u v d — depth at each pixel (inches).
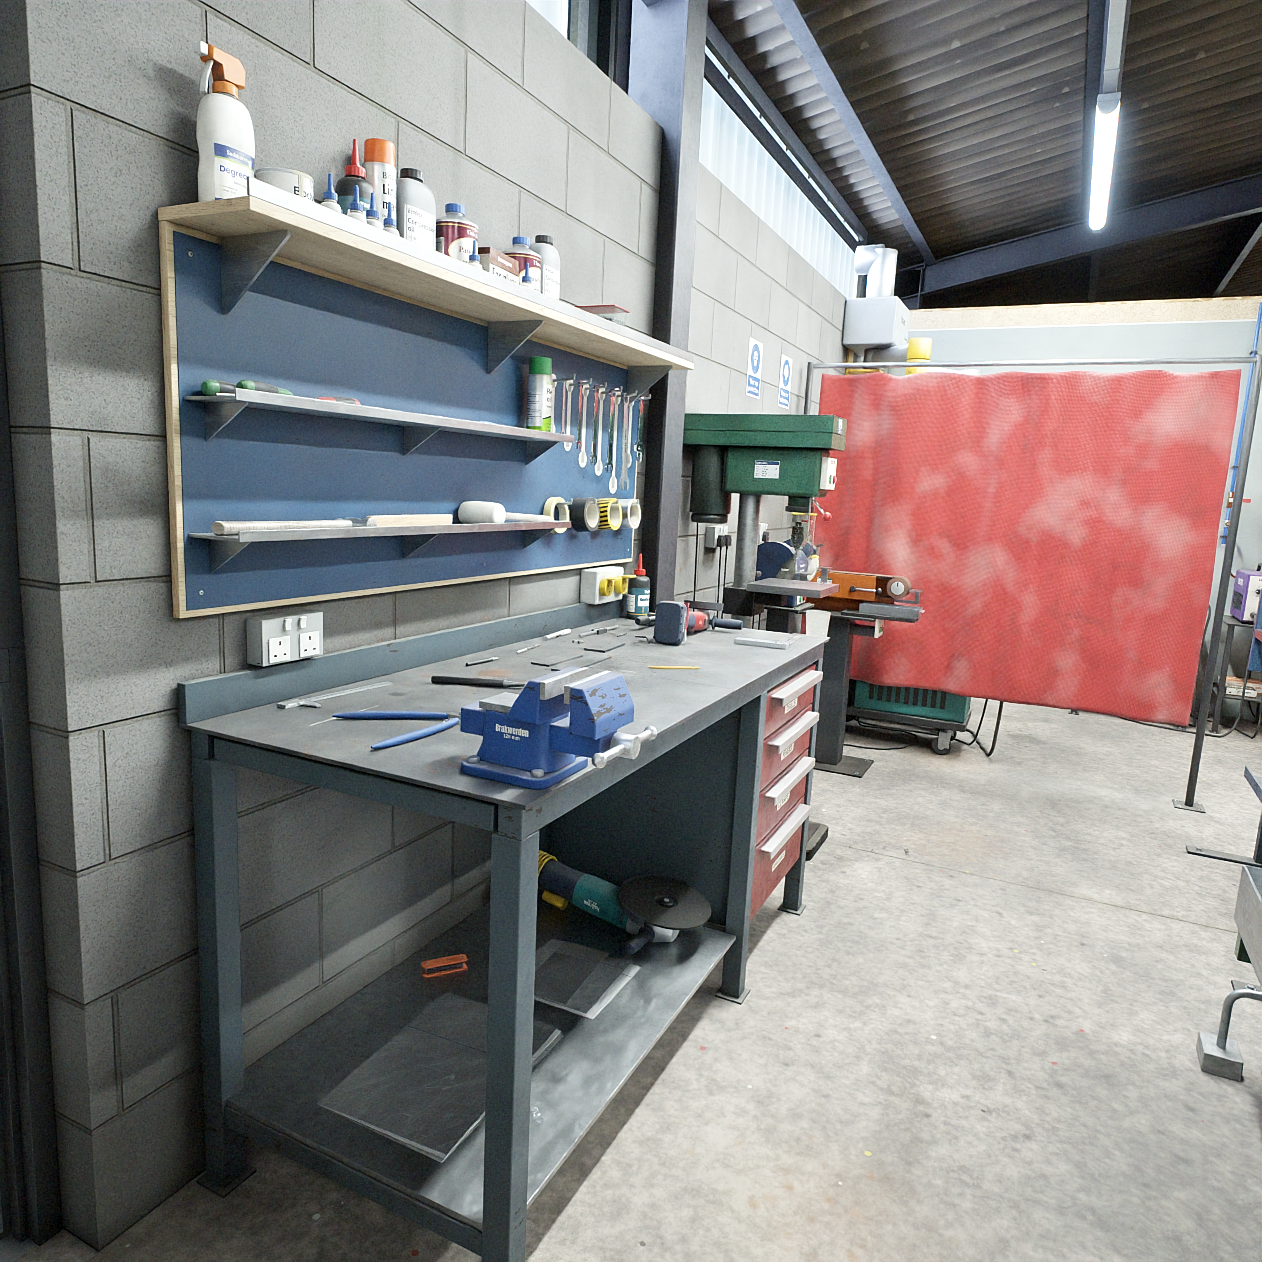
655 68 111.33
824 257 217.85
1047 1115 76.07
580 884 90.38
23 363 49.99
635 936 84.35
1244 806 159.03
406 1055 68.58
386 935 81.41
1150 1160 71.38
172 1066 61.98
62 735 52.87
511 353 82.47
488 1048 50.97
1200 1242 63.63
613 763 57.39
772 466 123.51
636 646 94.86
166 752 58.65
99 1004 56.44
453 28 75.31
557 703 50.98
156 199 53.62
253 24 58.15
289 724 59.80
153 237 53.73
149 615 56.40
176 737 59.20
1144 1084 80.78
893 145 195.26
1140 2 153.39
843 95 155.87
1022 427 161.50
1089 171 224.49
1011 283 325.93
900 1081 79.56
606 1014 75.33
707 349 133.39
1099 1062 83.68
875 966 98.81
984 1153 71.28
